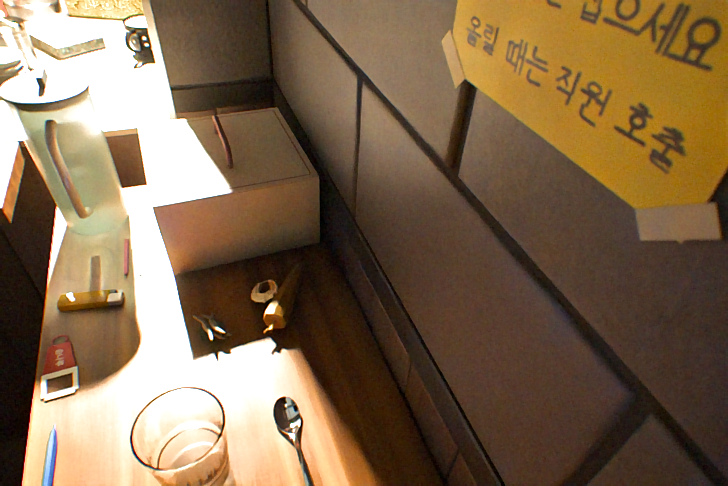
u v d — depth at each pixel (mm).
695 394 209
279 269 725
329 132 657
